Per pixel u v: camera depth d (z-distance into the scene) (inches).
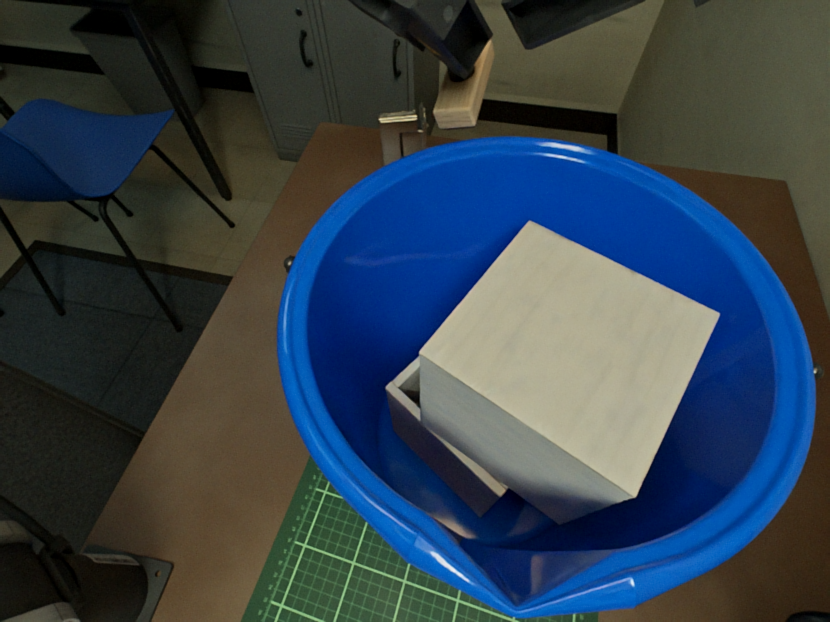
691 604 14.80
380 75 55.28
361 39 52.00
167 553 16.01
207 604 15.14
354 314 12.56
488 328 9.21
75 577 12.68
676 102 45.54
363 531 16.13
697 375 10.59
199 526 16.46
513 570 7.99
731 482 7.31
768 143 28.21
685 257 10.67
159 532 16.38
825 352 19.64
